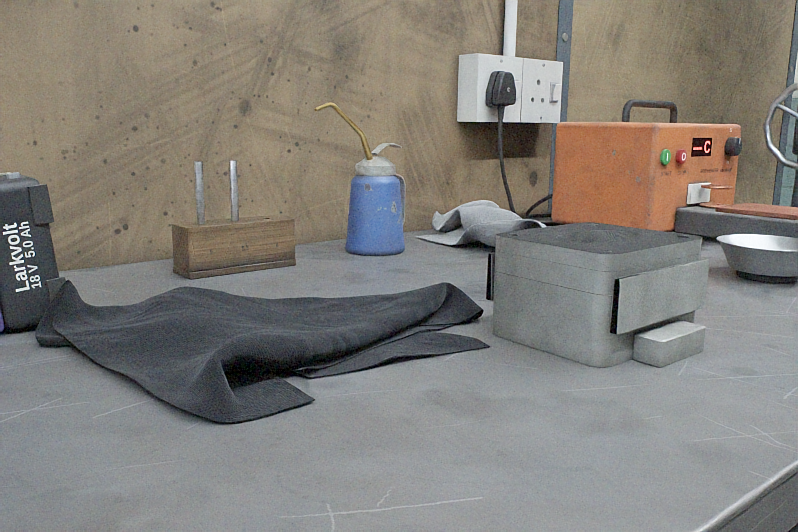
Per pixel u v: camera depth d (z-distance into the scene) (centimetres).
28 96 73.0
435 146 110.3
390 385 44.7
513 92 109.4
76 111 76.2
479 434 37.8
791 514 35.8
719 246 98.7
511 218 93.7
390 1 100.4
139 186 81.9
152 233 83.7
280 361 44.3
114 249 81.2
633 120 143.9
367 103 100.7
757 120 179.1
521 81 114.1
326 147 97.4
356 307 58.4
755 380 46.4
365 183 87.3
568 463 34.7
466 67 109.4
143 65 79.9
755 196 185.3
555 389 44.4
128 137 80.2
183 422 38.8
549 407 41.5
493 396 43.1
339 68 96.7
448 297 61.1
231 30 86.0
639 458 35.3
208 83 85.2
